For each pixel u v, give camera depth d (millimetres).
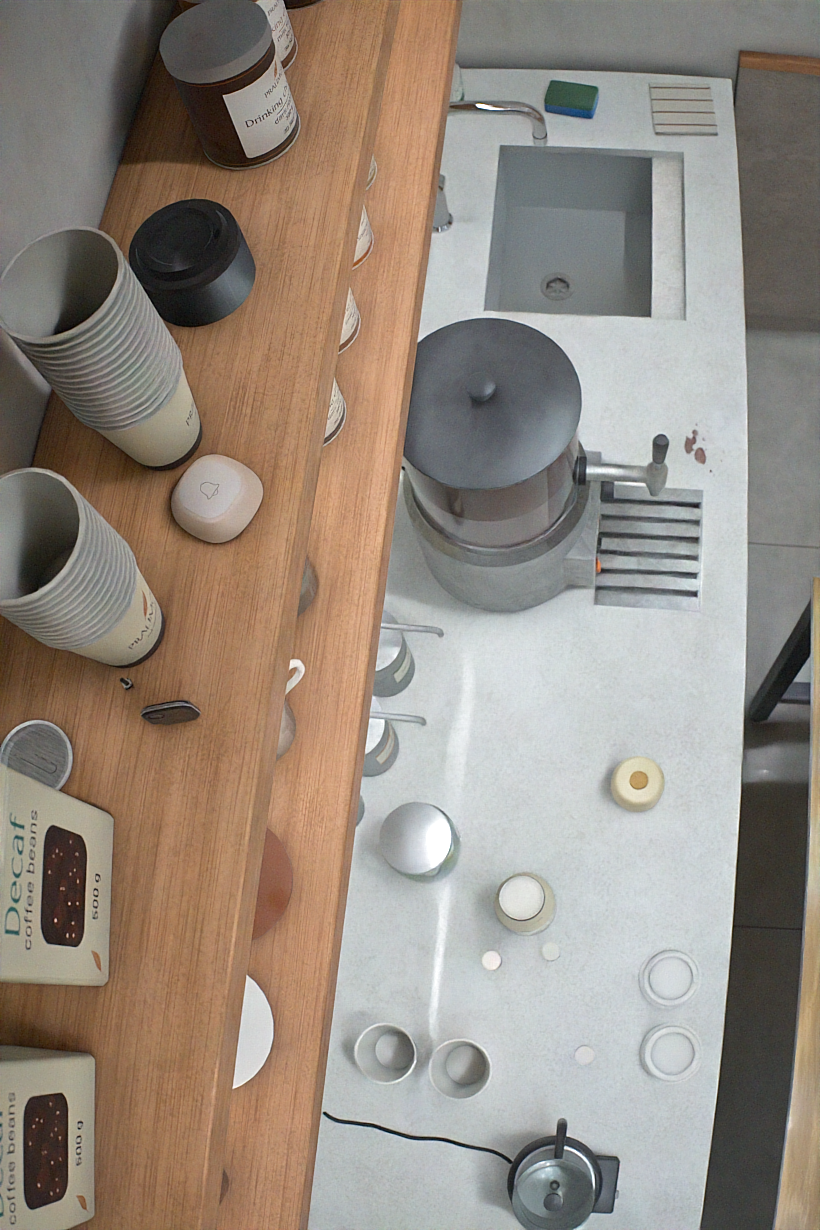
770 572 2612
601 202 2113
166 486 813
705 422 1754
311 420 815
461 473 1298
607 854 1563
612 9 1884
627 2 1861
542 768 1615
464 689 1668
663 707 1619
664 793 1580
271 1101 947
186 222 820
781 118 2071
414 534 1757
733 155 1920
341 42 941
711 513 1704
